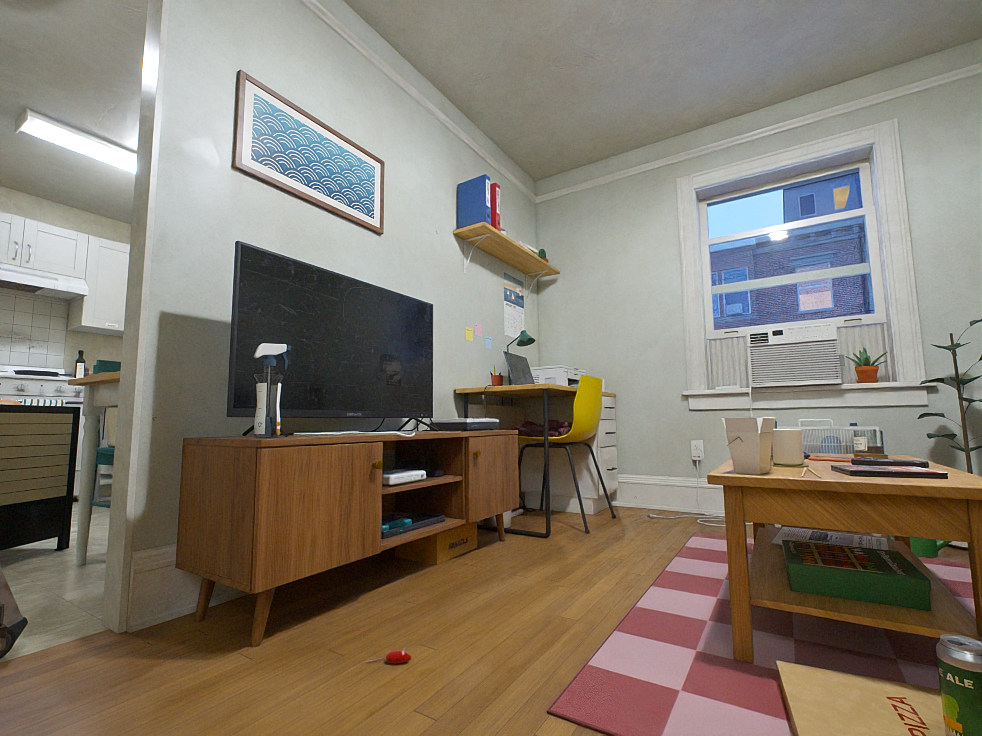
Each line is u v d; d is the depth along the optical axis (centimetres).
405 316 195.3
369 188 212.5
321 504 128.9
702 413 286.4
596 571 173.3
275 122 173.9
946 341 229.3
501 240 277.6
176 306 142.3
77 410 218.5
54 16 214.8
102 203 395.7
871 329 254.4
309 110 188.7
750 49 237.5
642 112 285.2
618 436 313.4
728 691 94.8
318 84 193.4
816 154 263.8
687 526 245.8
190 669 106.3
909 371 234.5
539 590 154.2
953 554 191.0
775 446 126.8
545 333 349.8
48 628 128.5
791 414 261.5
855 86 258.0
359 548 139.0
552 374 291.3
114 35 225.6
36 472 200.2
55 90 262.1
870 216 257.9
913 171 241.5
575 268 340.9
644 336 309.6
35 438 200.1
